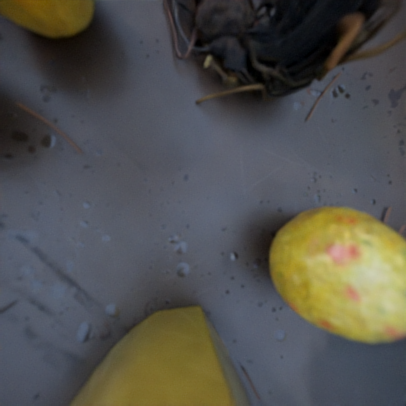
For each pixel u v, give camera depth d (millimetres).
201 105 108
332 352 116
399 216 126
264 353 109
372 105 126
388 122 127
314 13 77
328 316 72
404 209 127
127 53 103
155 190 103
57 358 94
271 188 113
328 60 79
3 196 92
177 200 105
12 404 92
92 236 97
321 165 119
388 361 120
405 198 127
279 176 114
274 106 115
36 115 93
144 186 102
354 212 80
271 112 115
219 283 107
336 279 68
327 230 75
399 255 68
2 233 92
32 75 96
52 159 96
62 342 94
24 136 94
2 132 93
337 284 68
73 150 97
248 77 94
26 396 92
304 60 87
